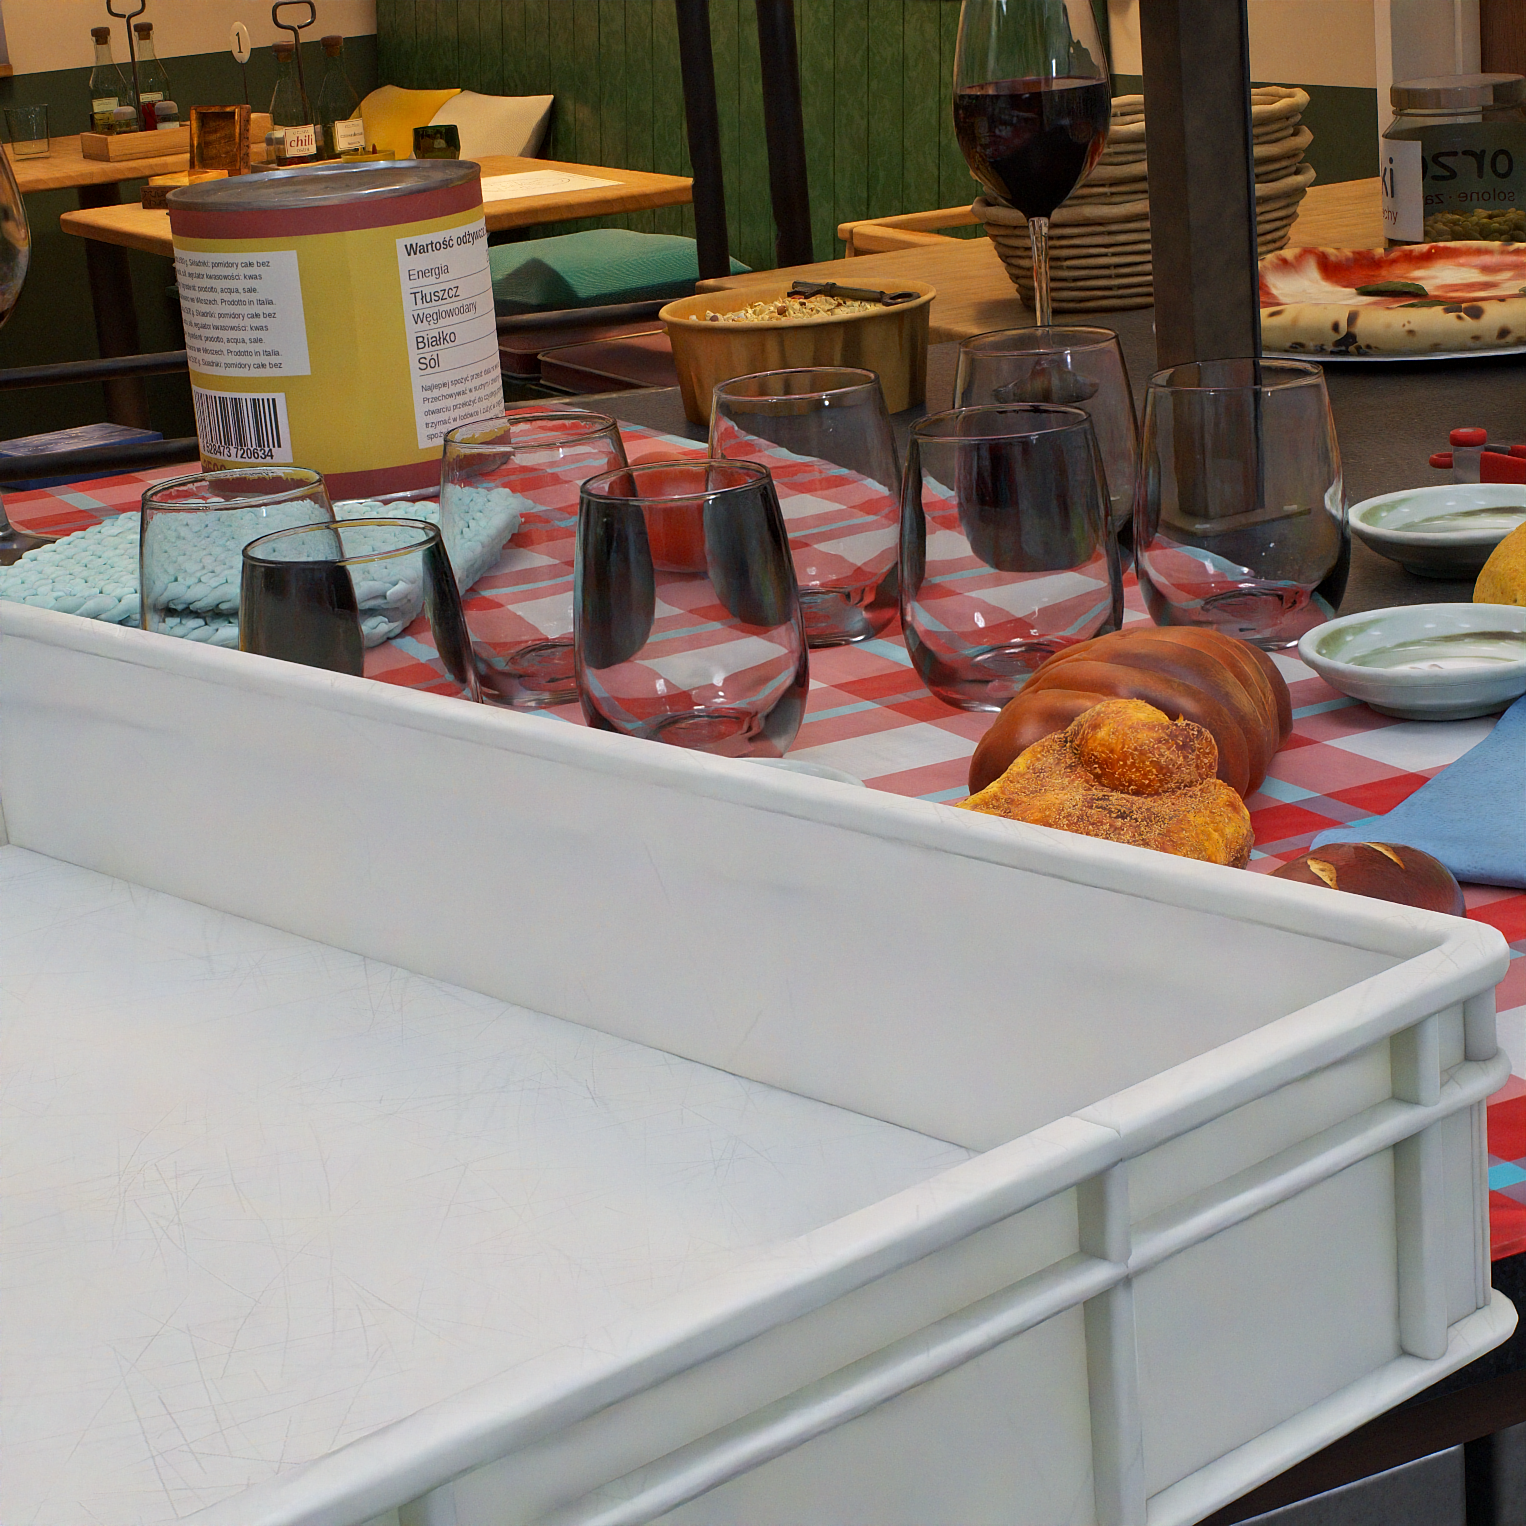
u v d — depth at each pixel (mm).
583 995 901
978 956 783
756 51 5331
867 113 5046
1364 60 4018
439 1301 744
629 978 884
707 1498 555
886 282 1890
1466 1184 688
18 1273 778
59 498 1768
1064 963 763
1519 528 1240
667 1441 547
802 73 5207
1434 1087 661
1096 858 747
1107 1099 610
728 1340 540
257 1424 694
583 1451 535
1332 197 2683
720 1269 748
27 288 6520
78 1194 821
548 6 6000
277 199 1632
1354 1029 640
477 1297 744
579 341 5199
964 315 2254
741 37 5370
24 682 1084
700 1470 542
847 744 1188
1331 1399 665
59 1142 855
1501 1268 752
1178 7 1376
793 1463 568
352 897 973
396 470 1672
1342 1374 669
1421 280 2024
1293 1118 646
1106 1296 607
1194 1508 629
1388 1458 764
